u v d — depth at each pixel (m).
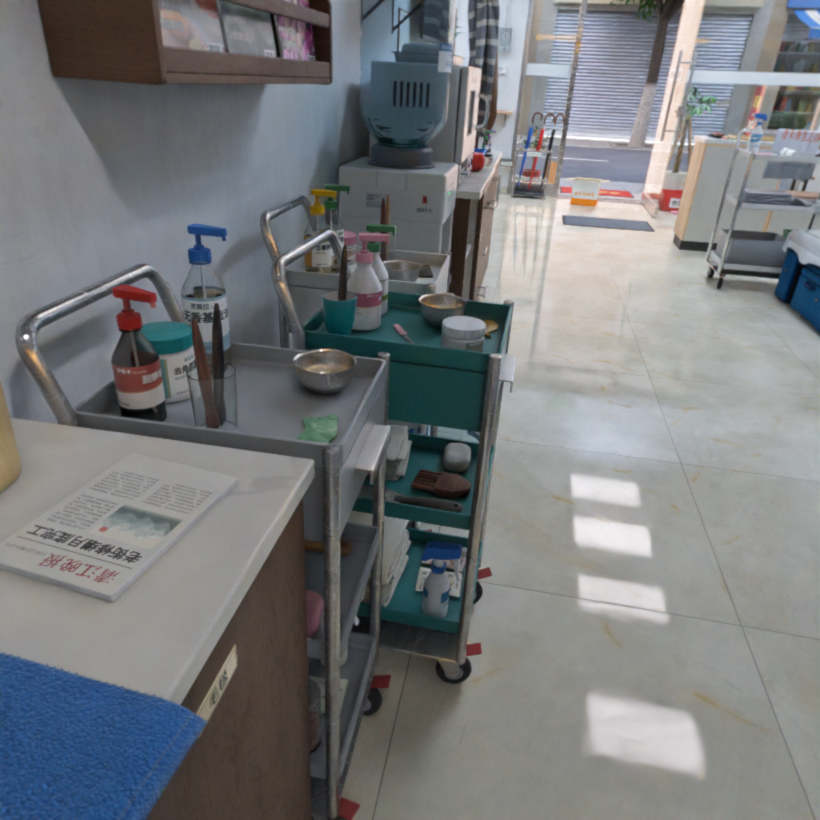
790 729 1.401
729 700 1.456
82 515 0.627
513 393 2.824
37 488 0.676
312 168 1.881
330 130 2.001
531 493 2.140
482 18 3.924
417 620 1.366
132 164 1.039
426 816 1.194
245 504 0.668
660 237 5.963
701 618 1.674
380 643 1.401
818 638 1.638
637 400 2.823
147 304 1.127
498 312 1.324
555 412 2.679
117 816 0.385
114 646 0.500
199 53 0.912
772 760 1.334
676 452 2.433
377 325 1.230
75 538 0.597
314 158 1.887
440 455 1.473
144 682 0.472
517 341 3.397
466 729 1.354
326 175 2.016
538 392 2.846
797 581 1.823
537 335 3.493
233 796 0.666
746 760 1.330
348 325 1.135
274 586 0.707
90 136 0.936
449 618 1.395
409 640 1.412
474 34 4.004
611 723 1.386
